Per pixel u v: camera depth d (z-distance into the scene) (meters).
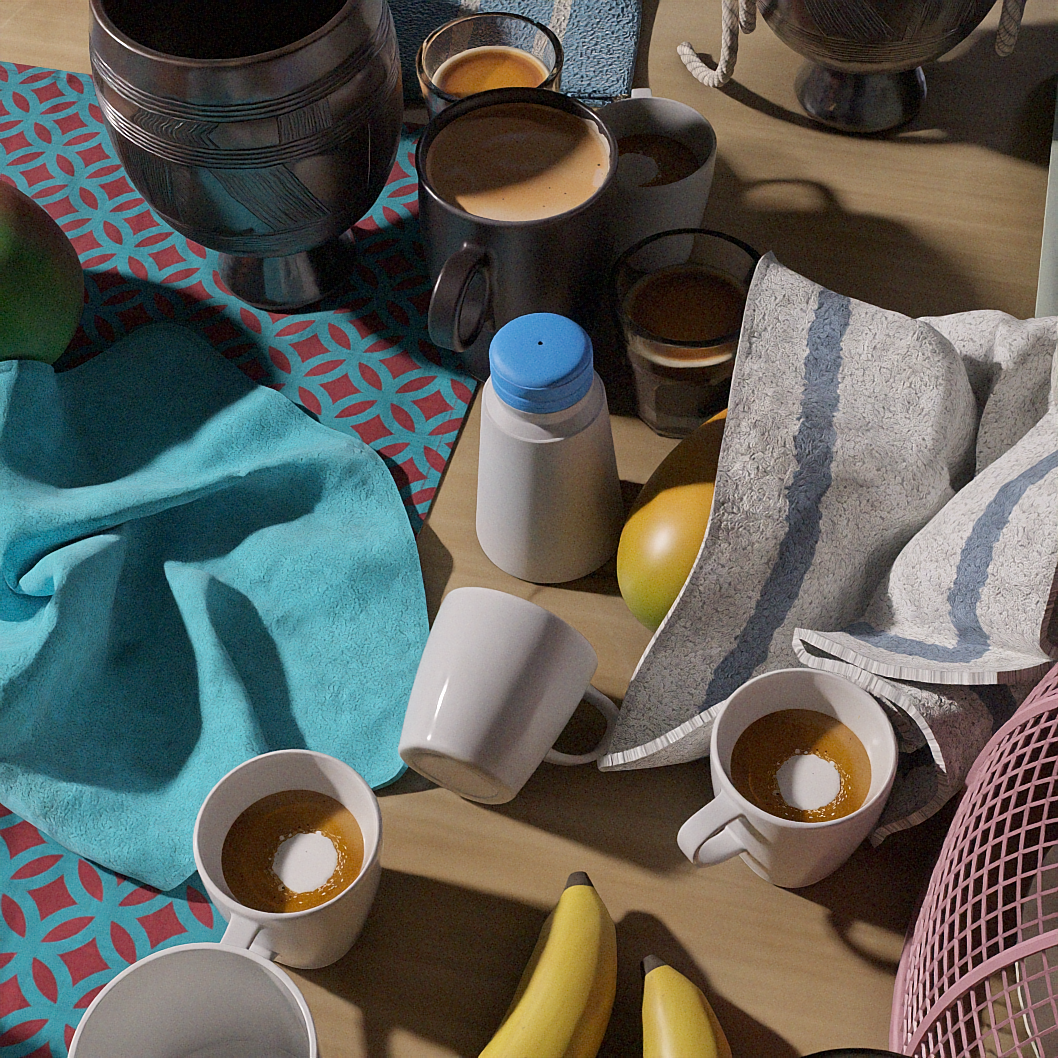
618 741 0.661
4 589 0.717
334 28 0.690
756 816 0.588
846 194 0.851
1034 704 0.554
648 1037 0.586
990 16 0.927
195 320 0.819
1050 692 0.558
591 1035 0.582
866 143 0.872
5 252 0.745
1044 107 0.882
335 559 0.719
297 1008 0.544
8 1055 0.612
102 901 0.645
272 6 0.791
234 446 0.765
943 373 0.682
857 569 0.671
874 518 0.664
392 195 0.863
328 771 0.609
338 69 0.700
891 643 0.652
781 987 0.615
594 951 0.597
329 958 0.616
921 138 0.873
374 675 0.695
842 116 0.871
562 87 0.896
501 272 0.711
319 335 0.810
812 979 0.616
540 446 0.663
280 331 0.812
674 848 0.649
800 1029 0.606
